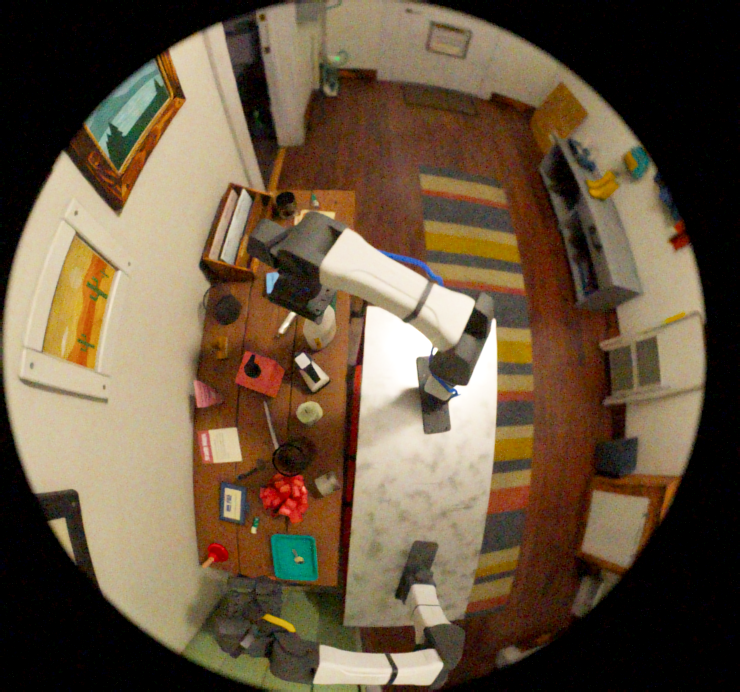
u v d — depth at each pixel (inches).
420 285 14.62
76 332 13.26
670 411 42.70
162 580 19.18
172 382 27.18
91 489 13.59
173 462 26.38
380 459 30.42
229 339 33.77
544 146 83.32
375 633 52.31
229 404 32.26
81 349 13.83
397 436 30.97
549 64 60.78
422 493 29.75
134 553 16.48
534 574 55.91
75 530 10.14
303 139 79.35
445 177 78.37
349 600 26.67
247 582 16.75
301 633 26.41
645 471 47.47
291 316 33.56
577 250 73.12
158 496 22.55
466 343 14.15
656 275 48.45
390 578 27.47
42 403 10.22
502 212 76.71
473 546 28.41
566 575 55.17
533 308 70.87
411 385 32.10
